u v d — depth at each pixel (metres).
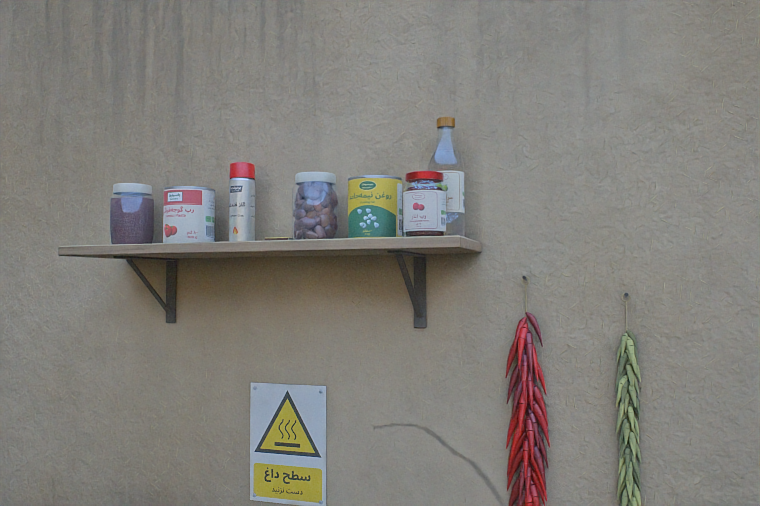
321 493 1.319
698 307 1.122
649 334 1.144
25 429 1.560
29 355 1.565
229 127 1.421
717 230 1.117
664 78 1.153
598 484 1.160
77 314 1.527
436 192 1.107
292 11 1.385
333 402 1.321
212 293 1.417
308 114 1.364
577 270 1.185
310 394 1.335
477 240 1.244
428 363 1.264
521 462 1.202
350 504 1.301
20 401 1.568
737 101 1.116
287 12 1.389
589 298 1.177
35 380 1.557
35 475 1.545
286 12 1.389
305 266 1.352
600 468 1.160
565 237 1.194
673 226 1.139
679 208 1.137
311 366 1.339
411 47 1.300
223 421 1.396
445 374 1.252
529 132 1.222
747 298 1.099
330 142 1.346
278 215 1.376
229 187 1.330
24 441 1.560
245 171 1.321
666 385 1.132
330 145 1.346
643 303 1.149
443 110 1.275
